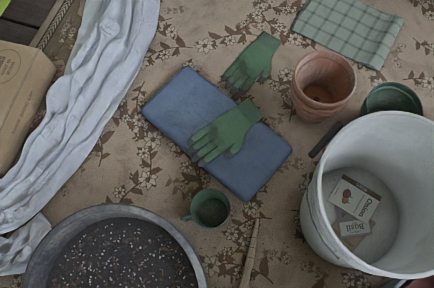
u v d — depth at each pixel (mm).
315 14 1145
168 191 1019
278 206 982
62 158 1035
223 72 1117
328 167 938
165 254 794
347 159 921
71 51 1188
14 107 1022
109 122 1099
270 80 1095
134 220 823
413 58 1080
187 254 716
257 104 1075
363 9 1136
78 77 1114
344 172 985
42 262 765
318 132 1034
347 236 927
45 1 1279
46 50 1202
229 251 957
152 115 1055
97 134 1080
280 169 1012
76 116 1087
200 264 711
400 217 928
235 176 981
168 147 1059
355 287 901
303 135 1035
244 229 970
